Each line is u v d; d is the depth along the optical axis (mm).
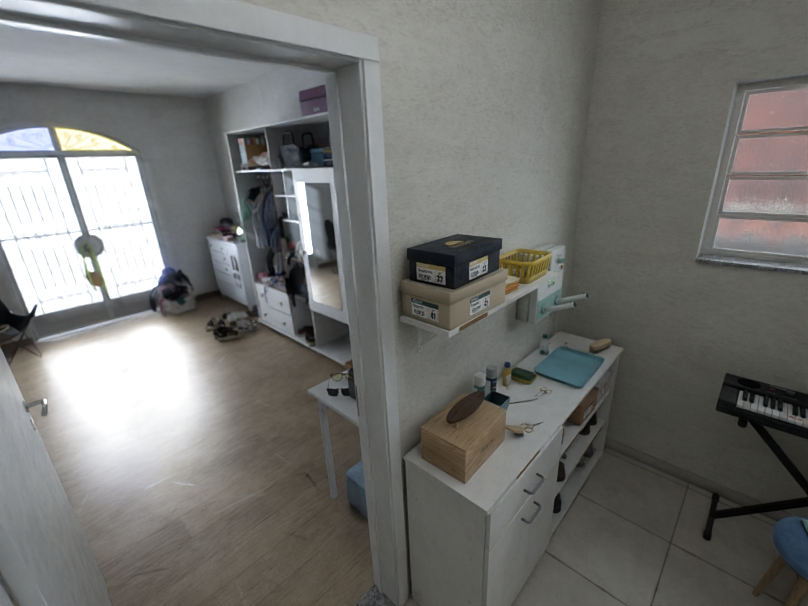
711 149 1754
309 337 3865
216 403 3170
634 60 1861
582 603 1645
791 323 1727
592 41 1907
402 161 1136
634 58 1859
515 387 1808
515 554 1454
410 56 1075
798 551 1357
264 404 3127
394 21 1011
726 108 1683
